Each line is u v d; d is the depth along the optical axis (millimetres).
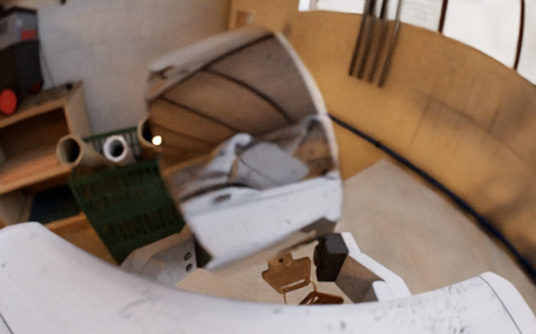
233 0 1216
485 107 346
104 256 926
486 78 318
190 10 1132
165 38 1154
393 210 358
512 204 293
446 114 465
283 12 899
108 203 735
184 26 1181
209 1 1163
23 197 850
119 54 1019
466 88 385
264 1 980
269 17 990
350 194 385
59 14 587
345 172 862
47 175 717
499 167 334
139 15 952
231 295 199
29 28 402
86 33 792
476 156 401
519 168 269
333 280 76
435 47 428
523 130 242
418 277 228
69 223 917
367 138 704
